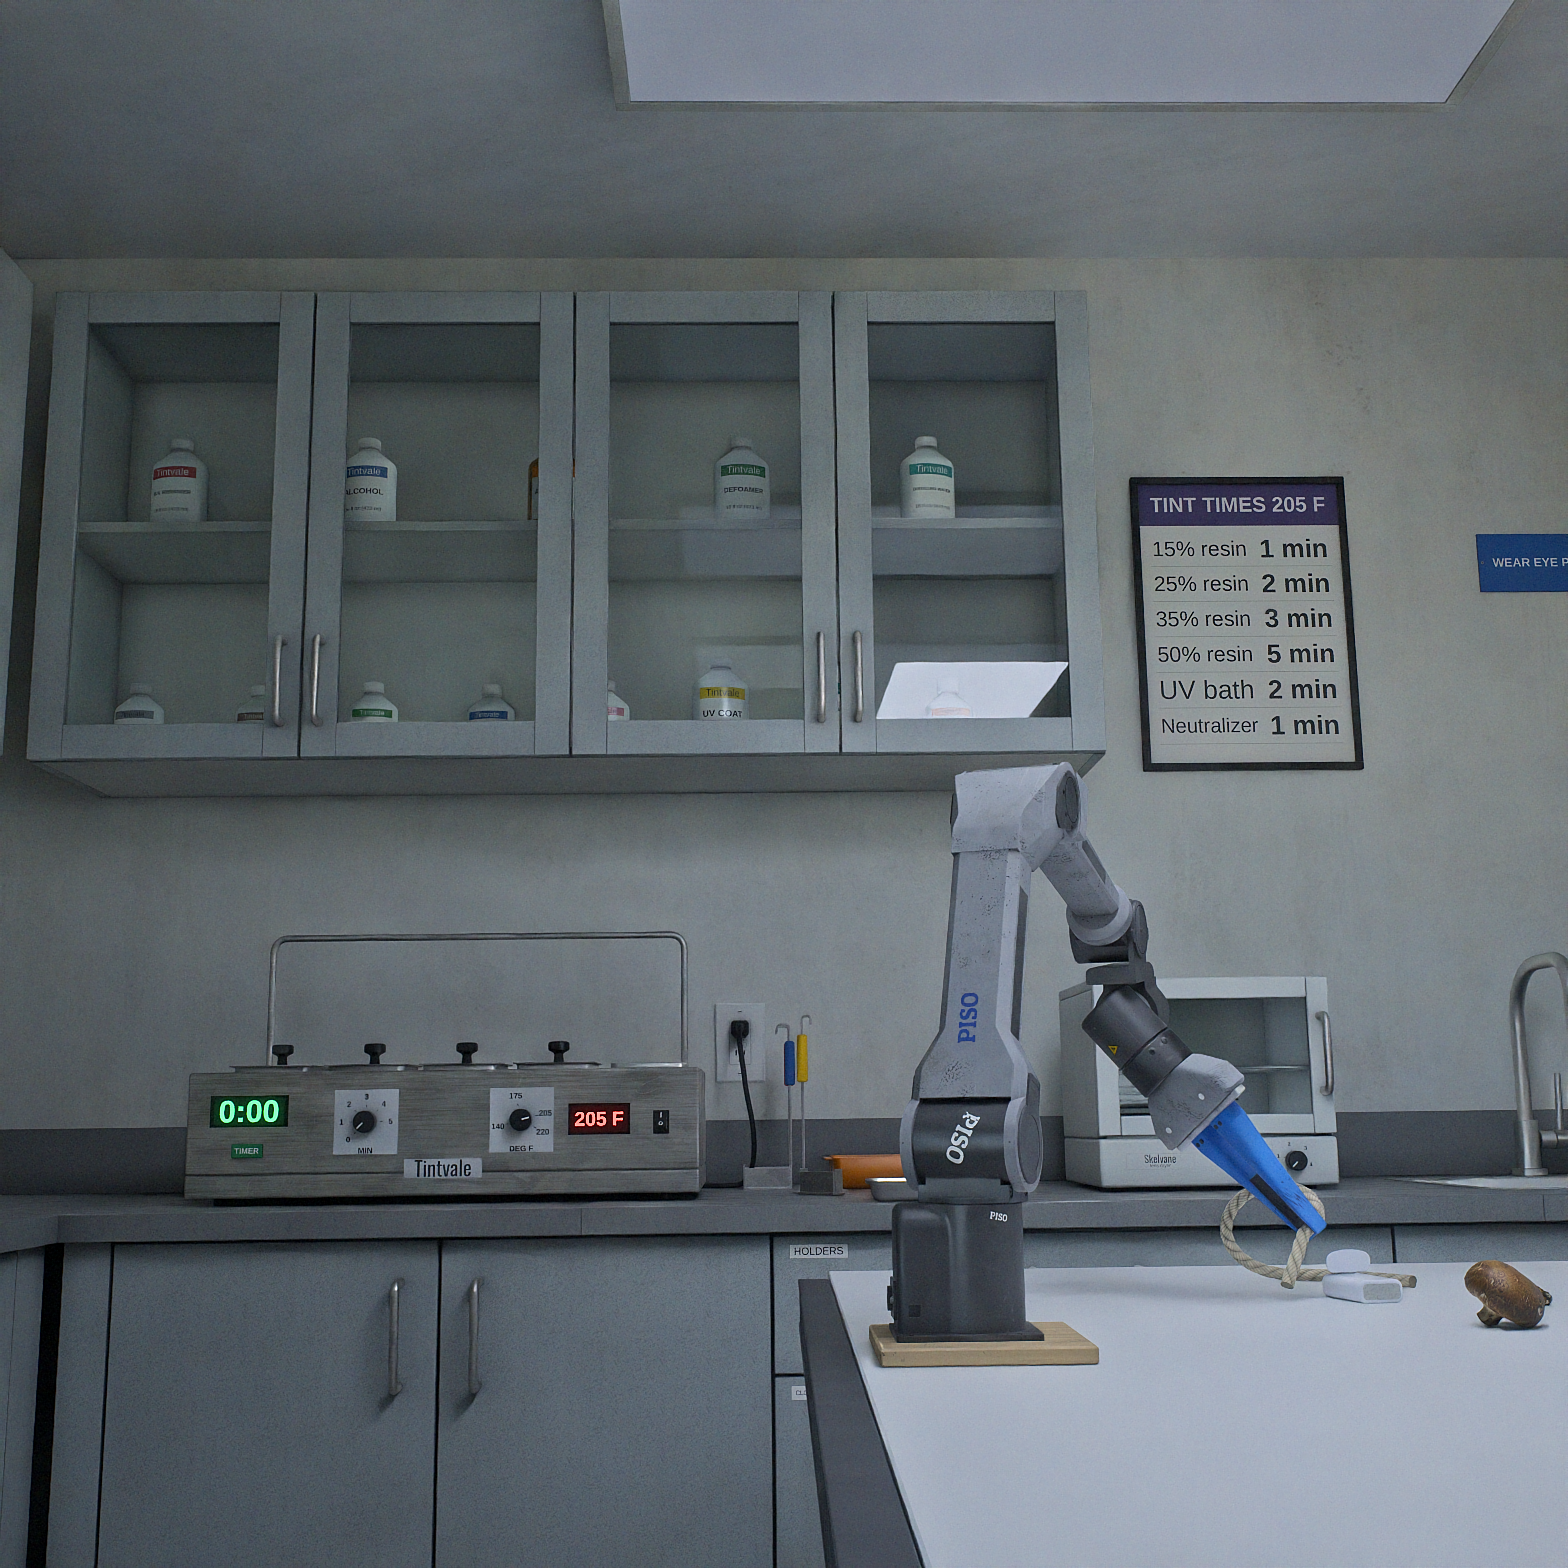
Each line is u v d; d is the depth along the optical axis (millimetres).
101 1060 2833
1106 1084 2428
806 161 2790
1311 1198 1551
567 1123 2343
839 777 2808
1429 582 3026
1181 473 3051
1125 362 3084
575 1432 2152
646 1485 2143
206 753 2602
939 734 2633
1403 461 3064
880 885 2912
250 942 2872
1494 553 3033
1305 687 2982
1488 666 3002
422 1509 2132
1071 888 1511
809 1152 2824
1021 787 1333
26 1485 2114
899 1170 2630
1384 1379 1053
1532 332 3112
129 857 2892
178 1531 2121
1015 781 1343
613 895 2899
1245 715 2971
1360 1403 968
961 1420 931
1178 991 2452
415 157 2764
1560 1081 2803
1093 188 2883
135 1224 2162
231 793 2878
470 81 2563
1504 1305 1272
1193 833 2940
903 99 2574
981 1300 1168
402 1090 2345
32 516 2989
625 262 3095
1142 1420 924
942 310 2752
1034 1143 1209
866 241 3048
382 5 2386
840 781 2842
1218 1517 702
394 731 2614
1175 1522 695
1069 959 2898
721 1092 2847
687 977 2658
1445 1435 871
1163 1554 645
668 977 2878
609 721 2625
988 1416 942
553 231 3000
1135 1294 1557
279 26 2428
